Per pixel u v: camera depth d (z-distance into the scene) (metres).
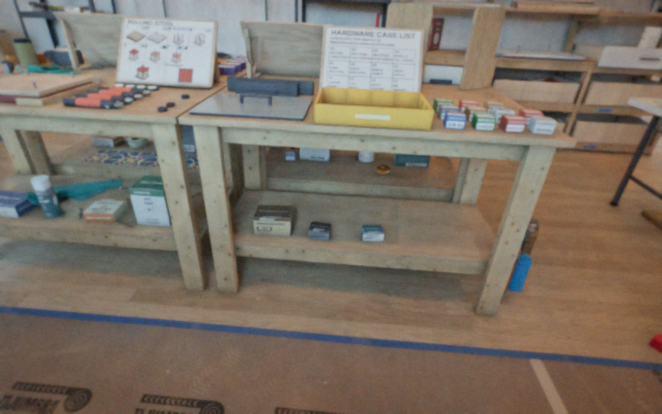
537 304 1.691
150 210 1.618
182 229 1.516
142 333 1.463
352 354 1.413
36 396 1.221
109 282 1.713
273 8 3.668
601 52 3.157
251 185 1.997
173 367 1.335
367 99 1.447
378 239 1.613
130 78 1.623
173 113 1.269
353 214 1.809
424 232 1.690
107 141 2.454
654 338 1.382
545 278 1.857
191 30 1.624
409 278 1.817
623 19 3.483
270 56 1.876
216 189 1.408
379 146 1.311
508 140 1.186
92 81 1.611
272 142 1.336
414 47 1.574
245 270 1.824
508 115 1.241
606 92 3.287
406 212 1.846
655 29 3.052
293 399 1.245
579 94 3.310
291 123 1.218
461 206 1.923
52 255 1.871
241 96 1.357
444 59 3.255
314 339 1.468
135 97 1.394
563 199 2.643
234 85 1.586
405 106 1.449
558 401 1.274
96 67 1.936
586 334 1.544
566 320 1.610
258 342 1.446
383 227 1.715
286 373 1.330
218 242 1.535
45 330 1.458
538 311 1.652
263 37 1.778
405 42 1.577
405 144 1.300
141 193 1.578
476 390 1.299
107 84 1.628
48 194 1.620
